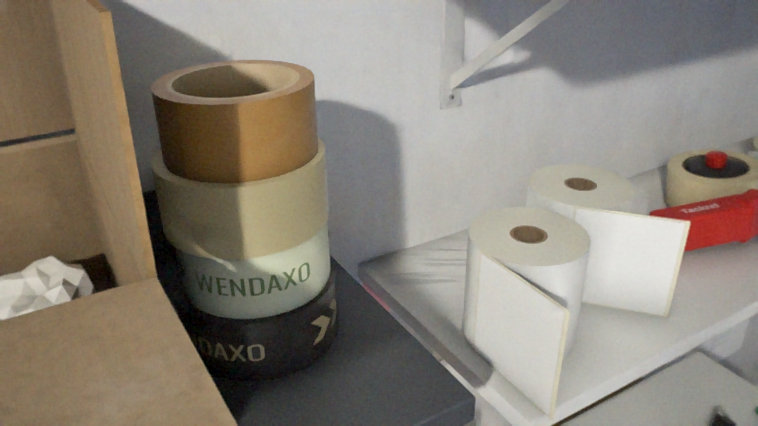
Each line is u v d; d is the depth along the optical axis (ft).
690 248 2.363
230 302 1.358
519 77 2.424
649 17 2.668
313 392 1.397
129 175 0.887
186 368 0.753
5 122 1.488
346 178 2.198
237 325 1.360
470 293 1.866
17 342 0.809
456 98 2.286
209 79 1.412
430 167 2.372
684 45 2.861
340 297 1.715
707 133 3.234
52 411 0.691
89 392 0.718
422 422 1.319
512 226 1.875
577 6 2.434
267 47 1.872
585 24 2.493
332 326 1.533
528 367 1.696
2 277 1.467
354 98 2.090
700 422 2.917
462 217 2.560
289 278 1.366
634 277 2.022
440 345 1.964
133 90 1.725
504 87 2.405
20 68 1.468
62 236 1.658
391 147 2.245
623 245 1.988
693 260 2.347
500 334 1.772
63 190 1.614
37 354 0.785
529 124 2.549
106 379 0.738
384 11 2.021
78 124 1.447
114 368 0.756
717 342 4.278
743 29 3.049
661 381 3.164
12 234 1.591
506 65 2.368
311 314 1.429
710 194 2.517
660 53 2.796
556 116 2.611
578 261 1.720
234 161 1.220
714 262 2.332
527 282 1.615
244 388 1.410
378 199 2.306
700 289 2.181
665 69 2.857
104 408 0.694
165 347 0.791
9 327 0.840
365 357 1.499
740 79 3.201
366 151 2.197
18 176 1.546
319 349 1.490
